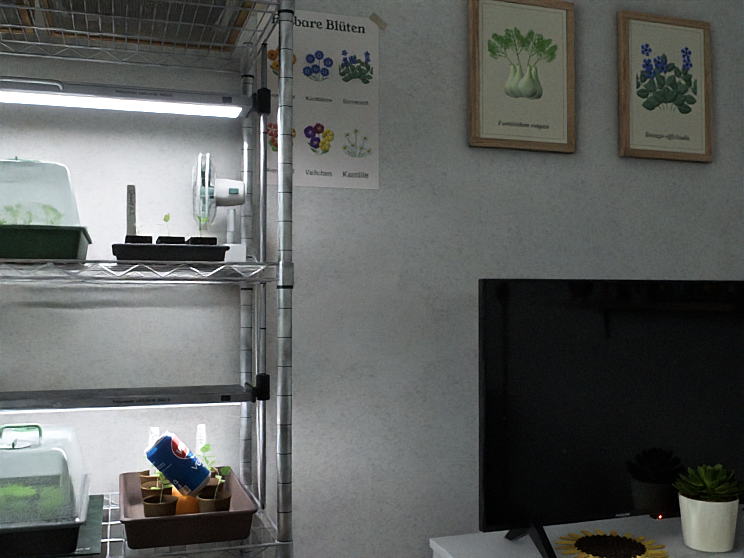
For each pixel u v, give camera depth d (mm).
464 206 1940
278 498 1318
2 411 1349
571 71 2020
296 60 1815
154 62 1687
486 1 1952
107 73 1684
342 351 1834
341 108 1846
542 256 2006
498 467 1680
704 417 1852
